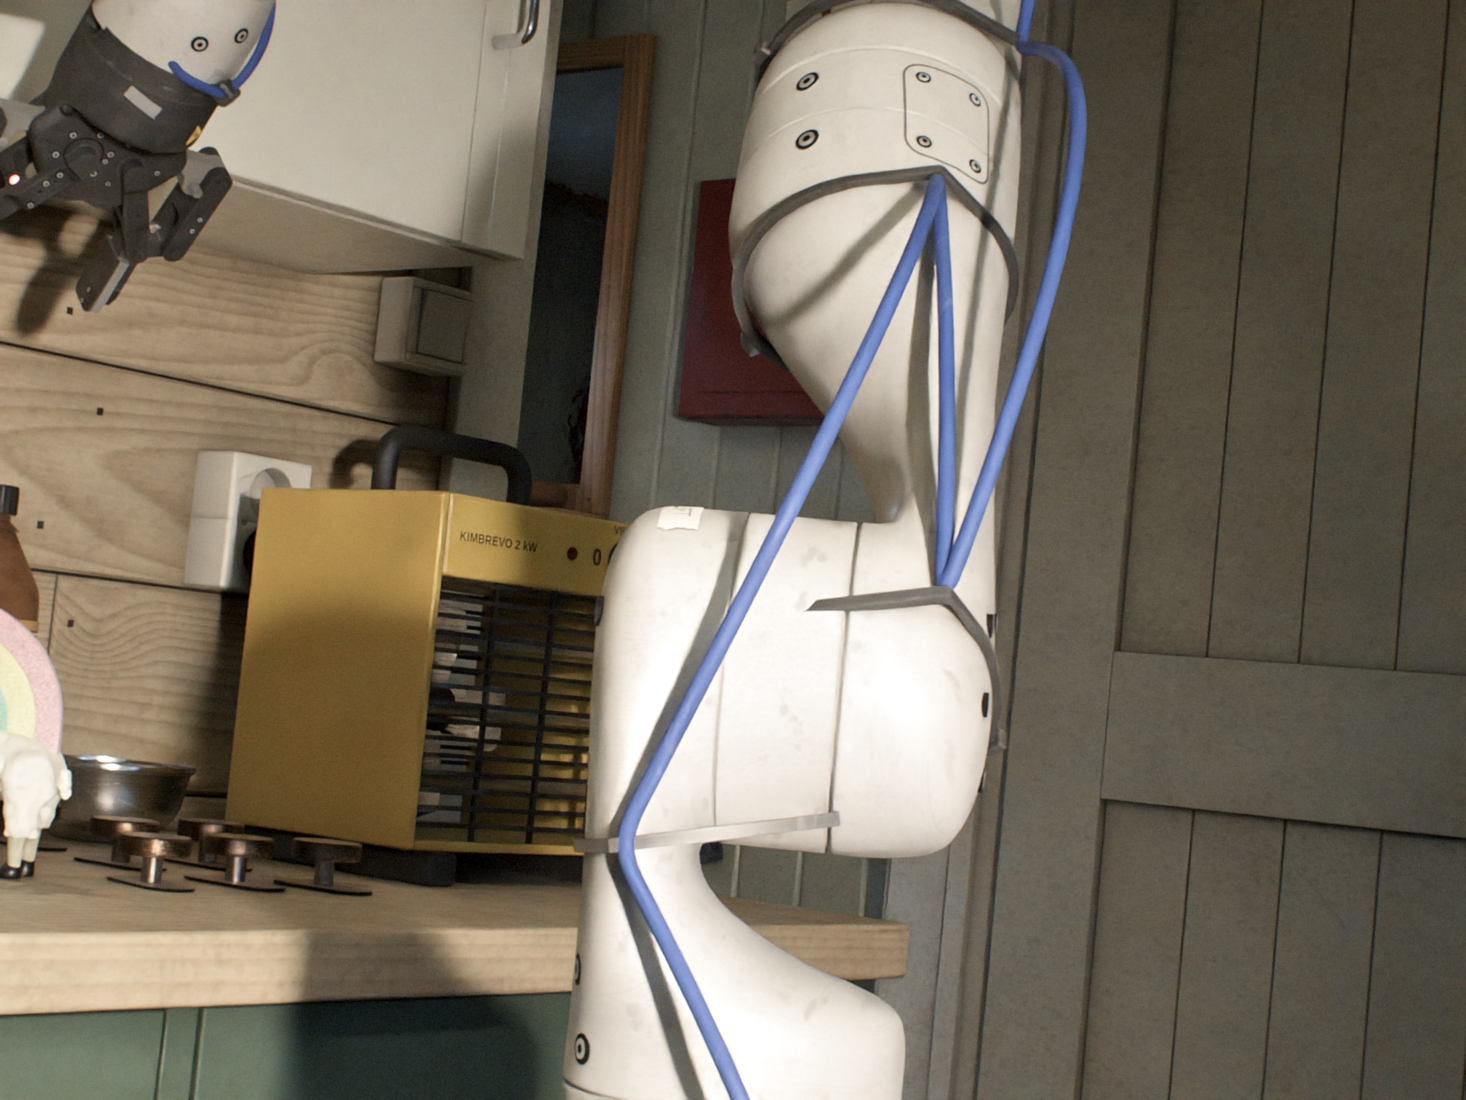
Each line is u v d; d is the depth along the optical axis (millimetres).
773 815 659
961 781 652
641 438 3221
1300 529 2433
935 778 647
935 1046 2633
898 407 719
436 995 1223
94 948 1060
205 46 1174
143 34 1168
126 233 1263
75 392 1671
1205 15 2555
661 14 3281
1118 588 2529
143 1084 1107
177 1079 1123
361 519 1530
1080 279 2592
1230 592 2468
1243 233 2507
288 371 1816
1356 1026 2345
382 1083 1221
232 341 1774
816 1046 643
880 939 1518
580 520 1575
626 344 3255
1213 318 2512
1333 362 2432
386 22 1584
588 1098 656
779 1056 639
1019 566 2650
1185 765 2463
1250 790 2420
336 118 1554
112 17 1172
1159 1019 2463
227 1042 1144
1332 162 2455
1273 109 2499
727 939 659
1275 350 2469
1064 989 2513
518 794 1544
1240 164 2513
